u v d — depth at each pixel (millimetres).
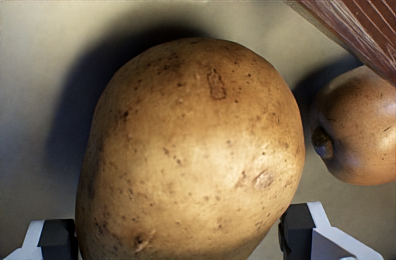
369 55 134
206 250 177
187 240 173
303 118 263
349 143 228
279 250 305
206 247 176
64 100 213
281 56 241
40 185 228
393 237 339
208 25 220
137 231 176
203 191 164
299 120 187
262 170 169
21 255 188
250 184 168
